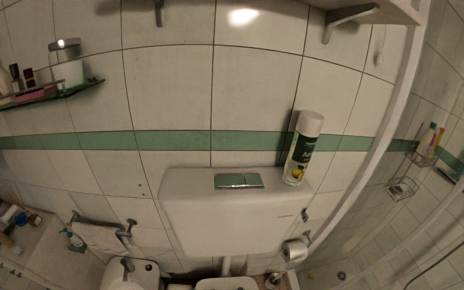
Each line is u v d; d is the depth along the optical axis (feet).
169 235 2.203
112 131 1.265
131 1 0.755
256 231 1.538
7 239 1.051
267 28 0.965
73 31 0.761
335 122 1.421
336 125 1.440
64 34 0.749
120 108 1.167
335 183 1.914
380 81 1.203
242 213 1.326
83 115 1.139
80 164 1.405
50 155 1.293
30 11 0.539
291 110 1.325
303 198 1.294
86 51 0.875
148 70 1.046
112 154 1.385
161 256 2.640
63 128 1.165
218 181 1.343
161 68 1.052
